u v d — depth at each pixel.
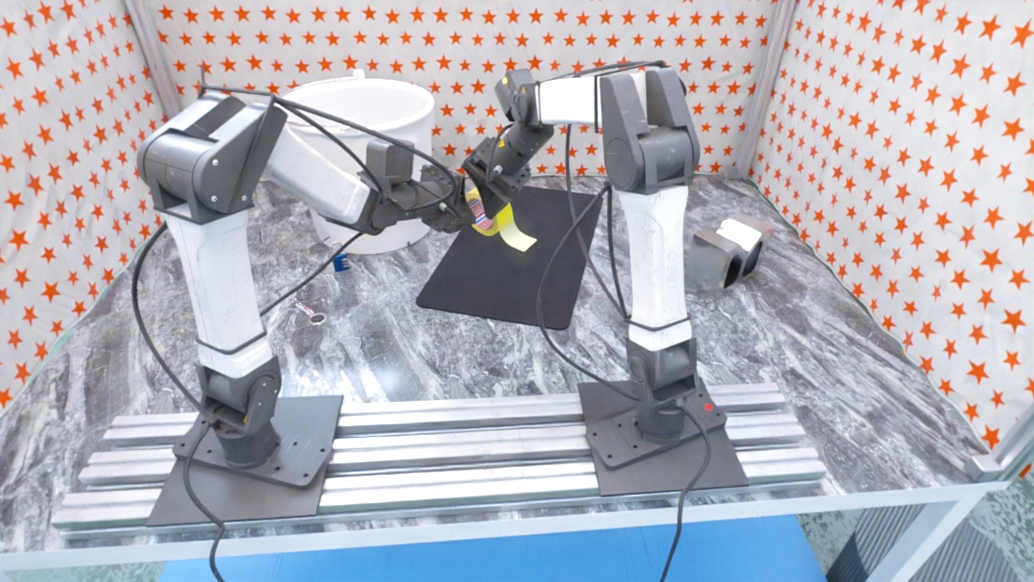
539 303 0.719
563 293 1.111
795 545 1.300
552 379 0.930
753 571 1.248
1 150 0.851
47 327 0.944
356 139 1.038
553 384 0.921
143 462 0.740
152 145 0.539
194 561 1.228
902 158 0.993
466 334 1.013
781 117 1.387
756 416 0.826
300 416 0.793
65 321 0.982
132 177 1.177
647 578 1.230
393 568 1.231
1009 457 0.769
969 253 0.862
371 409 0.815
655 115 0.649
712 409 0.813
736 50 1.383
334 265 1.143
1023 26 0.764
